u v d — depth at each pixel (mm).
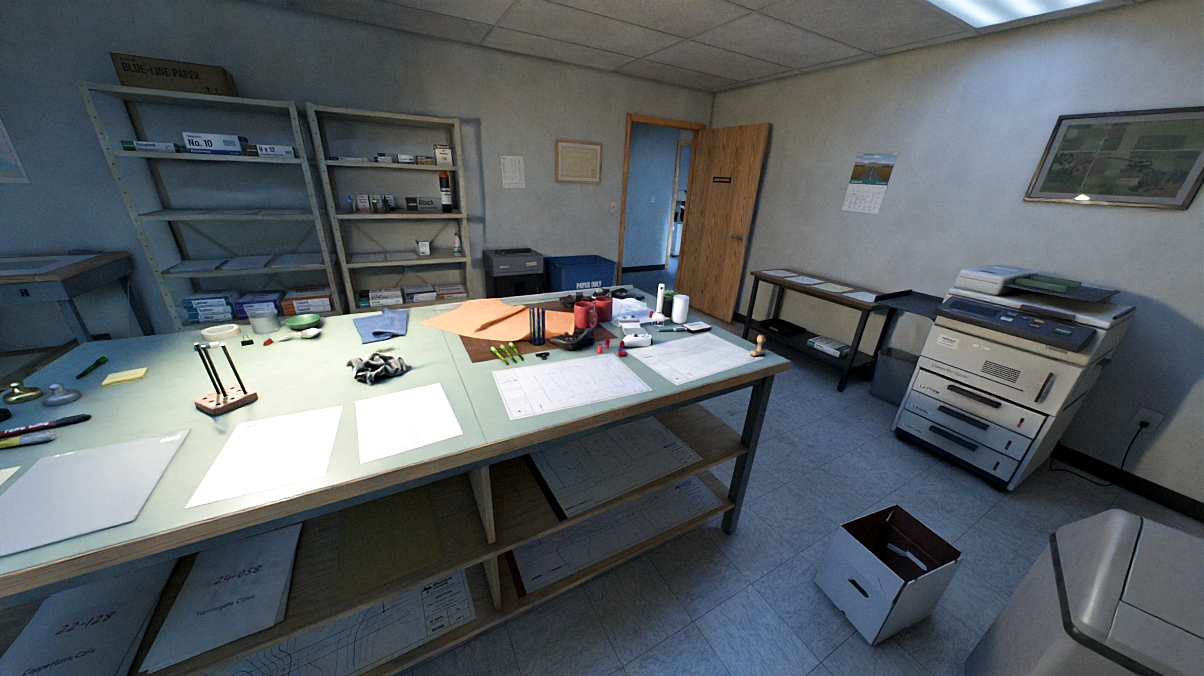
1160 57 1832
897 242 2934
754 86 3812
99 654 788
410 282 3455
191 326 2489
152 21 2247
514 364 1268
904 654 1315
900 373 2783
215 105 2372
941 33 2369
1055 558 989
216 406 939
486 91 3206
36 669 758
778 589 1513
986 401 1992
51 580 588
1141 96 1896
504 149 3434
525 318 1667
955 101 2518
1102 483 2161
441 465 851
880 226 3020
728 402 2797
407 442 881
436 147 2852
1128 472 2108
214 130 2532
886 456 2306
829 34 2488
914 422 2330
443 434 914
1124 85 1935
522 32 2724
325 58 2666
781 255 3832
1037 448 1885
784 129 3603
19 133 2159
